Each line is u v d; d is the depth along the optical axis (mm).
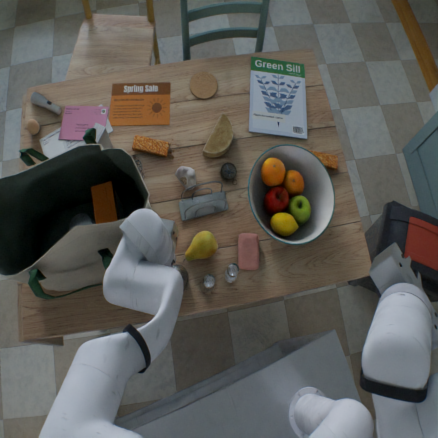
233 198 1105
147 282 574
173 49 2178
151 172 1116
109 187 890
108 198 882
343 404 695
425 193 1857
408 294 407
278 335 1719
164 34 2211
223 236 1069
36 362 1621
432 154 1767
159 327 520
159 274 582
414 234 1379
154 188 1102
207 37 1441
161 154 1120
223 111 1192
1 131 1967
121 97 1189
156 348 520
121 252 596
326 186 1055
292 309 1758
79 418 401
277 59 1268
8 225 862
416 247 1360
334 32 2294
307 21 2308
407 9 2417
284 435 922
